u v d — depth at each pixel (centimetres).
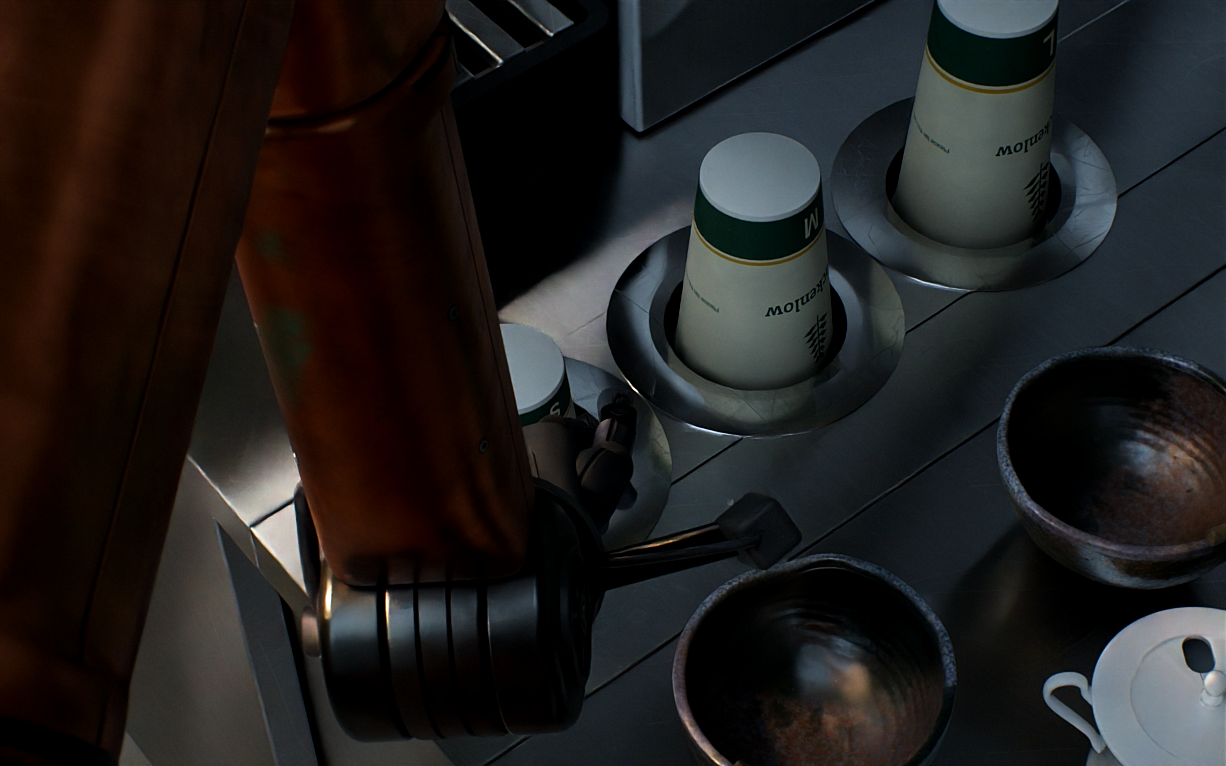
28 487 37.1
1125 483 116.4
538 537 67.2
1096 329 125.4
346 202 56.2
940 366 123.9
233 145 44.1
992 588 114.6
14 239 38.2
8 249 38.0
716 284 119.9
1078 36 140.5
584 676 69.0
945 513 117.6
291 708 151.3
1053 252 128.8
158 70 41.2
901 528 117.1
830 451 120.4
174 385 41.8
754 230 116.5
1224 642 103.3
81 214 39.1
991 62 121.1
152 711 182.6
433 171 57.5
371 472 61.5
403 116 55.6
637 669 112.1
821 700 108.6
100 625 39.1
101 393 39.0
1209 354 124.0
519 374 113.4
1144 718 100.9
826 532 117.1
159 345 41.2
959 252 129.0
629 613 114.2
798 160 118.2
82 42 40.1
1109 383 116.2
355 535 63.4
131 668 40.6
